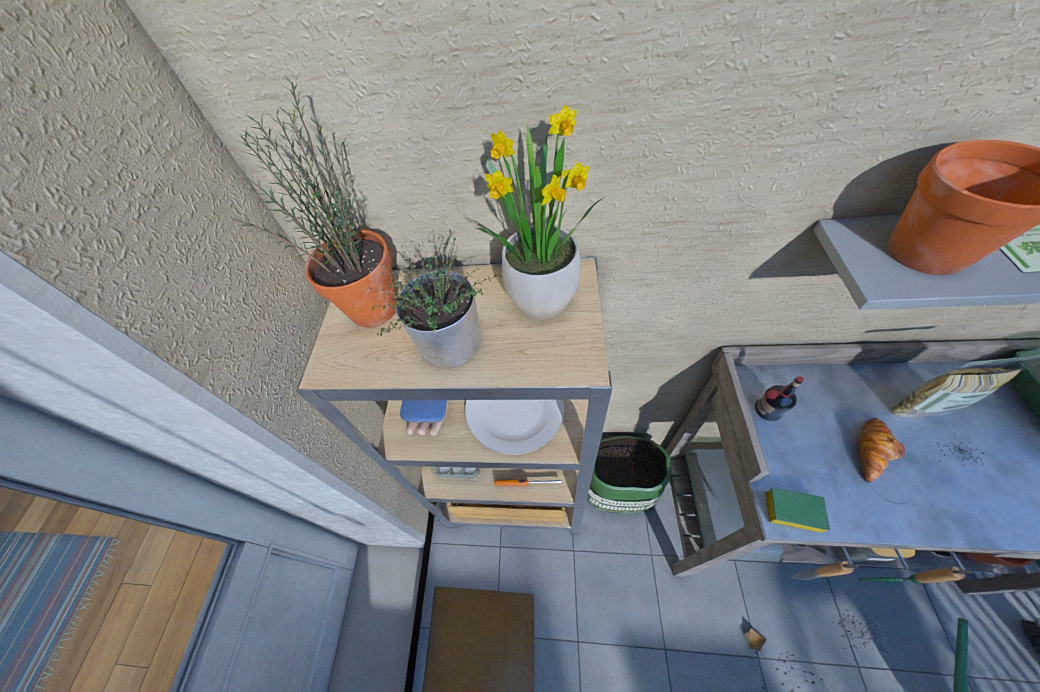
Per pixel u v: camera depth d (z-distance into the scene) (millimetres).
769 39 508
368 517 1253
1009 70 517
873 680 1309
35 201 424
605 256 821
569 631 1498
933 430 916
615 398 1321
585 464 965
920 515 830
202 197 630
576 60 541
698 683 1366
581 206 728
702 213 722
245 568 1120
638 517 1678
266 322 765
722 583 1511
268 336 769
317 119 631
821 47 511
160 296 557
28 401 644
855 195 673
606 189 696
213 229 649
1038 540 779
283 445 804
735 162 641
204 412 631
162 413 646
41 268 427
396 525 1367
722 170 654
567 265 638
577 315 743
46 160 434
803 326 959
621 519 1683
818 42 507
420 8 506
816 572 952
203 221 630
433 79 572
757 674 1357
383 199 745
